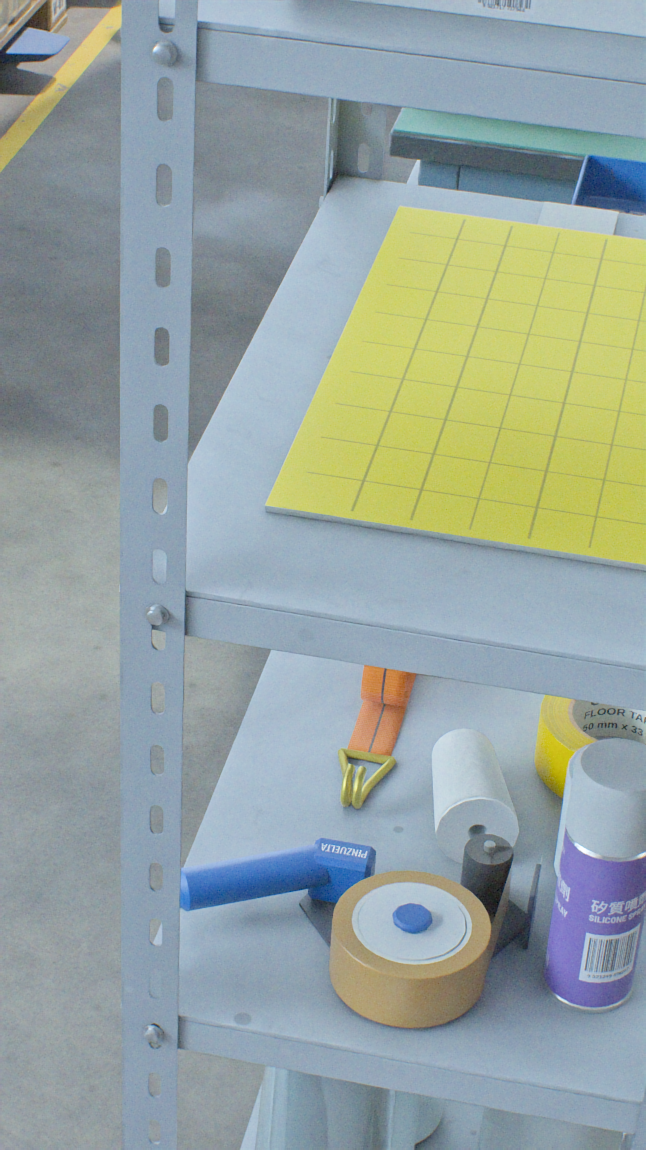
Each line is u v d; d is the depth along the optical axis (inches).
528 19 47.23
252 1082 97.27
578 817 60.06
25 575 127.64
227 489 58.25
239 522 57.02
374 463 59.18
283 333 65.20
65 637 123.02
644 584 55.62
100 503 134.08
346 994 62.59
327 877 65.58
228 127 179.79
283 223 165.99
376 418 61.06
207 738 116.49
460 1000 62.21
